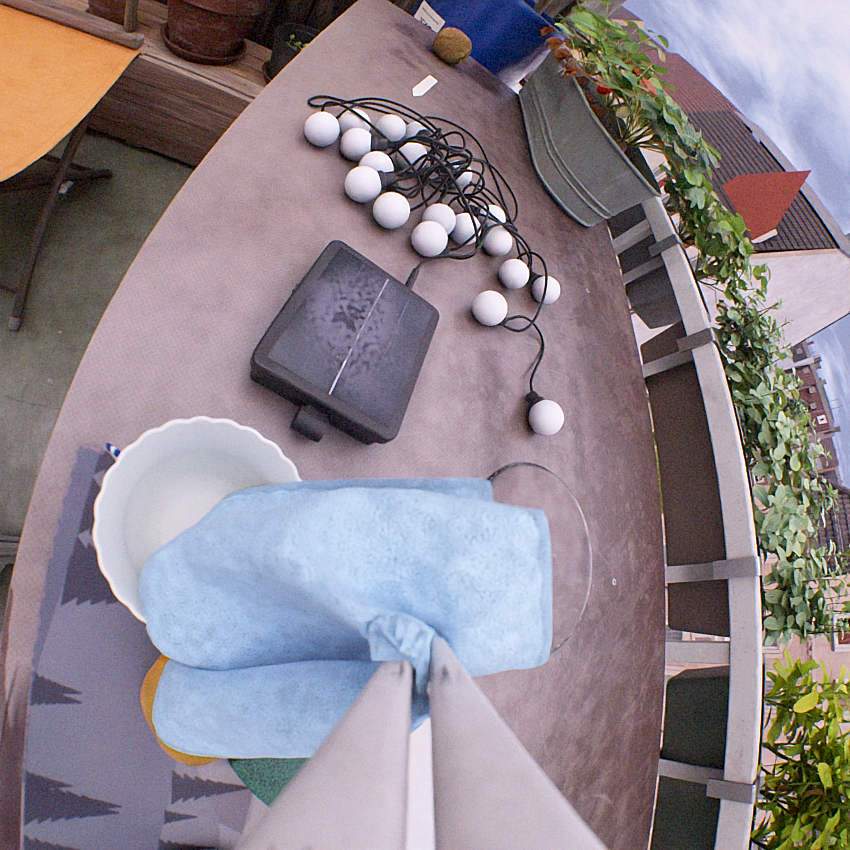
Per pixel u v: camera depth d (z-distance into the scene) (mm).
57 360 696
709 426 507
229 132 248
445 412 297
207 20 625
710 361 526
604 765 297
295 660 132
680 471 583
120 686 132
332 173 299
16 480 592
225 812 136
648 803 323
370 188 285
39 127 442
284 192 265
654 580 424
